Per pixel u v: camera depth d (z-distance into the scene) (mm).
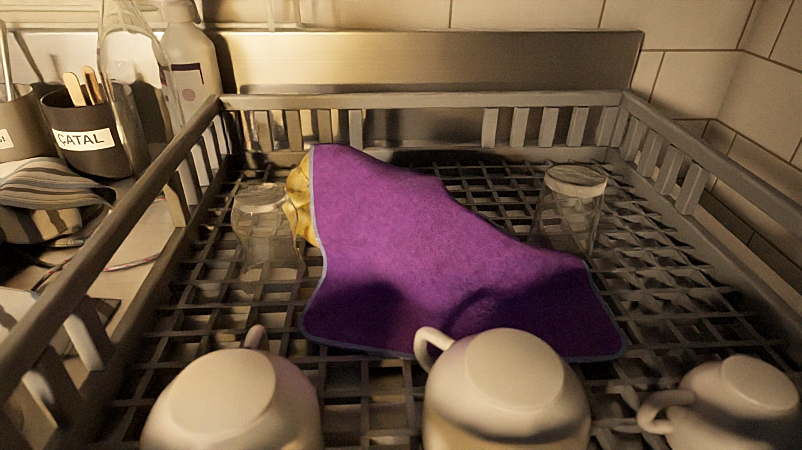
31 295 393
